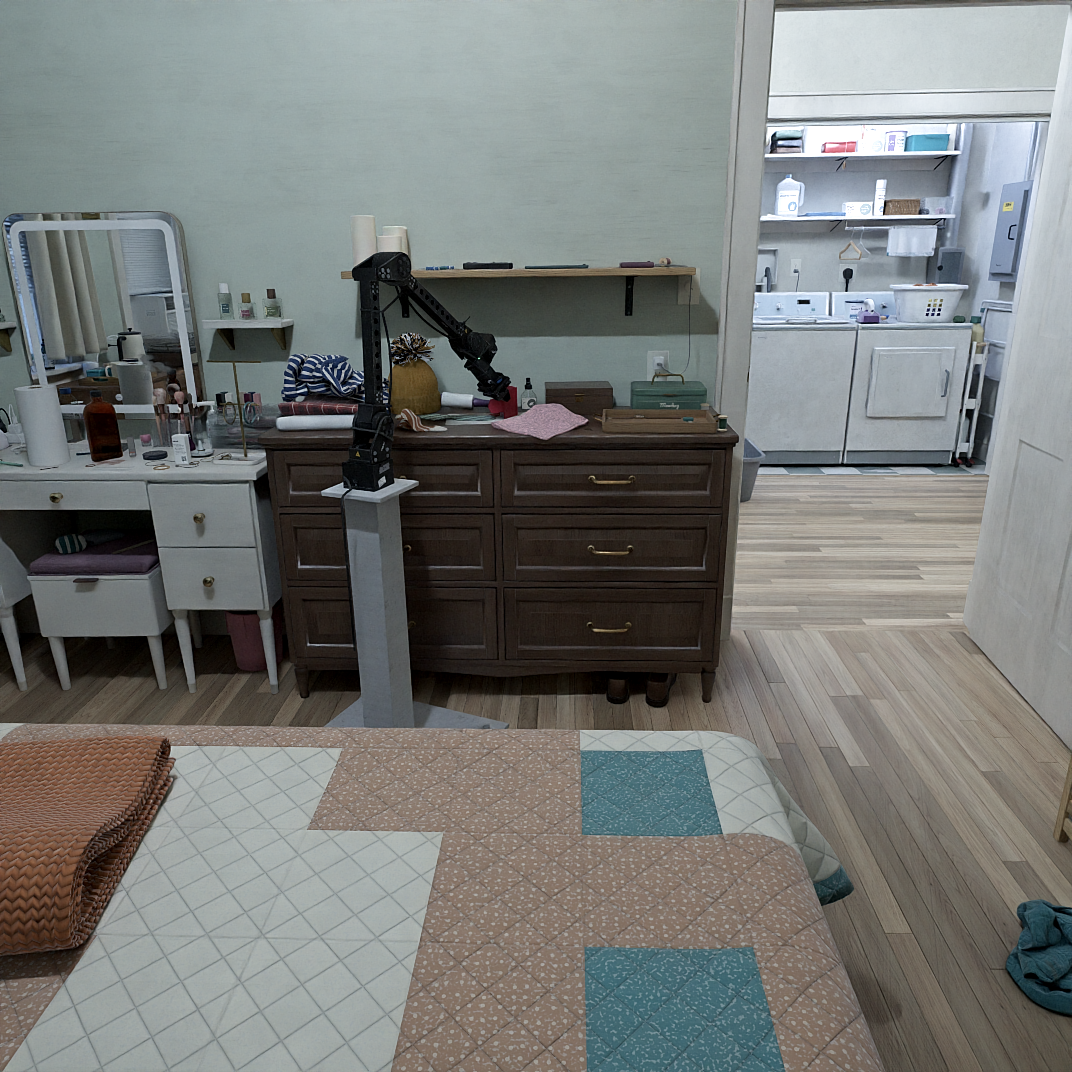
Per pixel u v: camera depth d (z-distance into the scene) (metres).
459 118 2.496
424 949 0.932
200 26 2.446
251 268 2.662
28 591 2.684
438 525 2.403
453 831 1.123
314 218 2.605
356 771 1.256
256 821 1.148
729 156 2.477
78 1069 0.799
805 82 4.428
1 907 0.897
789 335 5.074
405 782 1.229
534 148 2.514
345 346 2.730
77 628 2.599
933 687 2.643
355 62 2.459
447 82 2.466
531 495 2.363
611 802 1.179
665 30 2.400
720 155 2.500
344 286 2.668
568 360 2.715
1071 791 1.897
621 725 2.451
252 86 2.492
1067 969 1.547
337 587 2.483
